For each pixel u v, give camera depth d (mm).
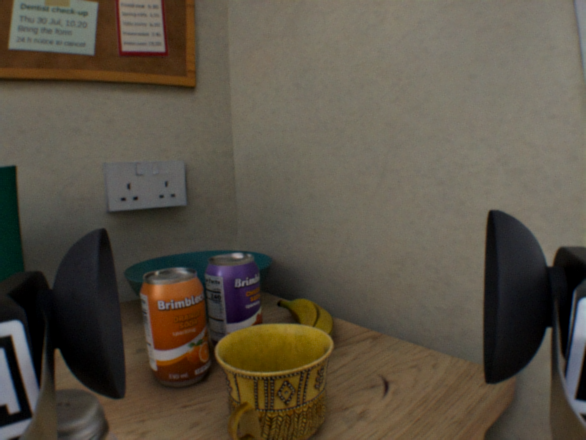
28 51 537
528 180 347
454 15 387
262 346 332
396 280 493
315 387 268
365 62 499
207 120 765
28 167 561
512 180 361
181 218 739
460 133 403
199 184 760
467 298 412
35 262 572
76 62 591
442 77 412
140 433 282
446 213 427
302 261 650
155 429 289
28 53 538
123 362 93
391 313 504
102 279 97
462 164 405
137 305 633
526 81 336
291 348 332
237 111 779
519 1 327
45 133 576
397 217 484
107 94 638
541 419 341
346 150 545
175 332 351
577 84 297
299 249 653
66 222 605
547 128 326
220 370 398
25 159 557
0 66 511
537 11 314
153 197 669
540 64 322
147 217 696
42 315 72
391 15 456
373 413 305
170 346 350
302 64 603
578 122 302
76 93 604
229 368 258
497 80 361
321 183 594
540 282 66
